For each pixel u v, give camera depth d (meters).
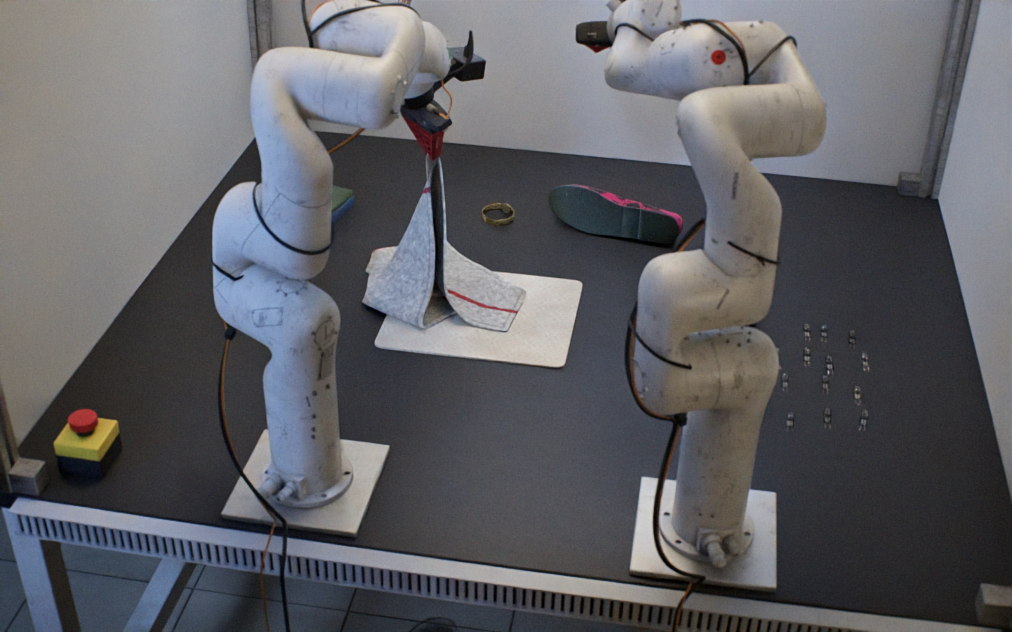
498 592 1.642
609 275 2.267
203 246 2.324
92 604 2.606
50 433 1.860
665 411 1.520
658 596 1.618
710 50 1.499
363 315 2.143
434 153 2.080
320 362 1.625
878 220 2.461
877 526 1.728
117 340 2.066
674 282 1.448
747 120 1.429
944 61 2.413
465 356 2.043
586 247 2.348
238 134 2.612
